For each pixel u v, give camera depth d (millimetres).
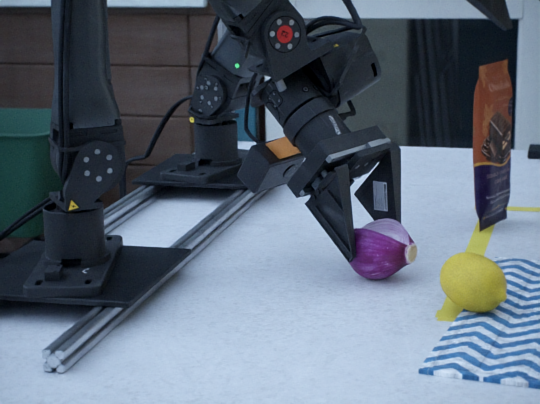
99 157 1200
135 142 3673
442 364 1036
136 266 1258
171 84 3602
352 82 1307
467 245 1408
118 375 1037
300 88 1291
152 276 1222
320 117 1278
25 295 1166
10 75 3718
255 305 1211
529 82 3358
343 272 1314
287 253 1389
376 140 1281
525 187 1686
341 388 1000
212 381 1020
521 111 3382
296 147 1314
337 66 1298
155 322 1167
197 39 3550
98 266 1225
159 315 1187
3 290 1188
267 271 1322
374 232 1250
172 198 1662
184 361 1066
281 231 1483
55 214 1212
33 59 3688
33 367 1060
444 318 1162
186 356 1078
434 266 1329
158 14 3564
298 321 1162
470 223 1503
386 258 1249
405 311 1185
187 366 1054
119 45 3611
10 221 3302
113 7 3588
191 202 1637
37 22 3656
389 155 1290
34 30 3664
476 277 1136
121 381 1024
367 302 1213
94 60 1189
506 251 1381
